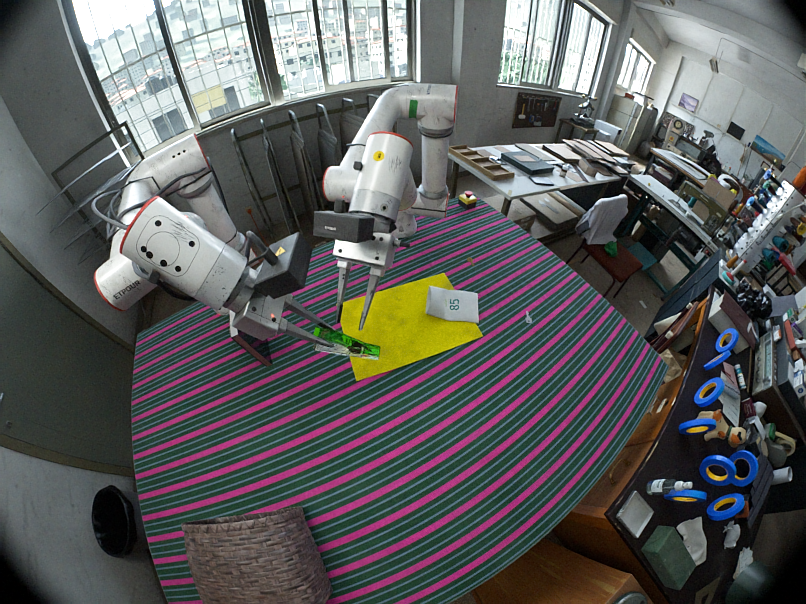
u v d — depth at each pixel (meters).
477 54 1.780
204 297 0.233
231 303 0.259
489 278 0.919
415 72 1.881
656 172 2.192
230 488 0.468
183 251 0.202
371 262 0.369
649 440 0.511
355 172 0.455
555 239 1.988
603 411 0.569
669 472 0.374
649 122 3.895
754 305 0.544
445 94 0.554
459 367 0.705
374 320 0.814
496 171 1.430
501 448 0.548
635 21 1.925
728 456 0.314
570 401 0.606
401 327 0.795
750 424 0.336
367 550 0.397
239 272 0.252
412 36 1.602
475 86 2.063
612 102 3.308
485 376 0.682
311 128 1.817
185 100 1.142
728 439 0.304
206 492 0.447
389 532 0.428
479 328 0.785
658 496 0.342
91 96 0.625
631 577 0.211
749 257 0.668
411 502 0.476
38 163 0.550
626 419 0.537
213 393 0.644
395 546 0.404
